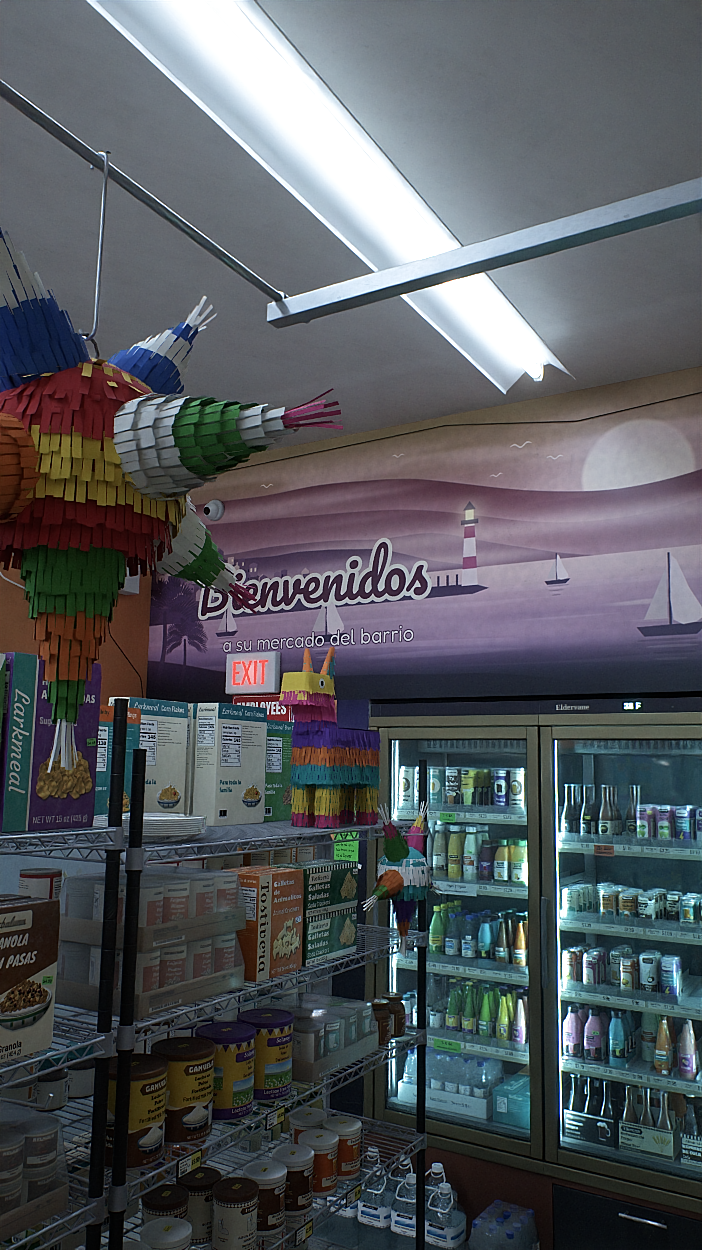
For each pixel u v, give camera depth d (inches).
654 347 138.19
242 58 77.31
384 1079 155.86
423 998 103.66
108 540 32.36
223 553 188.85
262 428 30.34
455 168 97.81
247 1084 76.80
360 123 91.23
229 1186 77.78
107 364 34.05
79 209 106.25
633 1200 133.69
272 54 79.98
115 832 65.10
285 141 89.20
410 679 163.10
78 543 31.81
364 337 136.64
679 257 113.94
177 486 32.88
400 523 168.31
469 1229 145.28
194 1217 77.45
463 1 76.51
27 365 31.88
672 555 142.64
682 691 139.42
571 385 152.35
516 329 129.12
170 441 30.91
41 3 77.47
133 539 33.27
